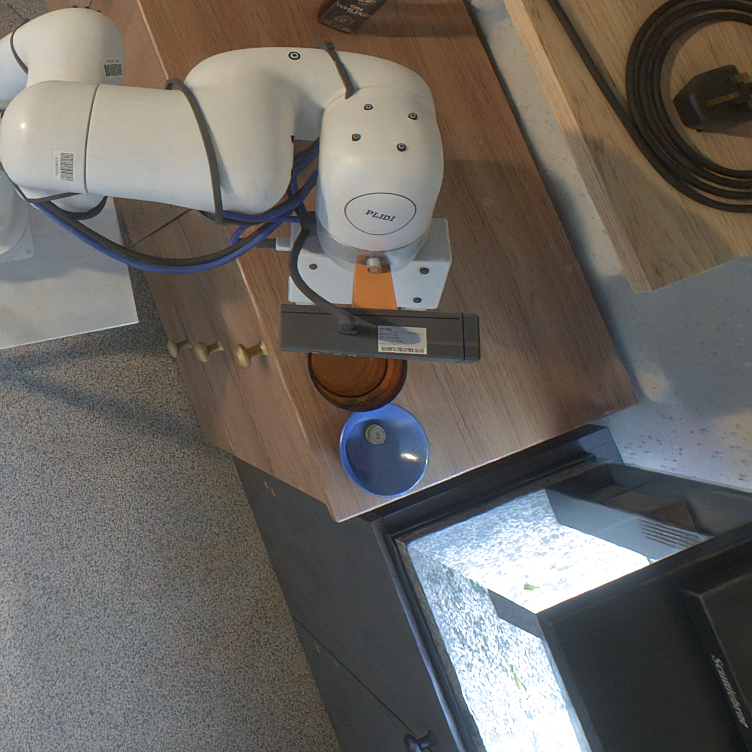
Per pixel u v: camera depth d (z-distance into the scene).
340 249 0.577
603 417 1.038
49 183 0.573
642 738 0.732
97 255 1.097
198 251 1.232
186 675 1.708
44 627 1.705
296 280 0.551
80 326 1.081
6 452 1.756
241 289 1.088
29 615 1.707
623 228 0.657
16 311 1.079
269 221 0.613
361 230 0.546
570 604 0.764
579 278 1.064
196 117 0.536
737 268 0.867
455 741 1.043
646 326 1.015
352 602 1.262
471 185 1.075
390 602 1.102
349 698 1.461
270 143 0.531
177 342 1.596
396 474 0.995
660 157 0.663
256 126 0.532
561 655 0.742
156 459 1.773
